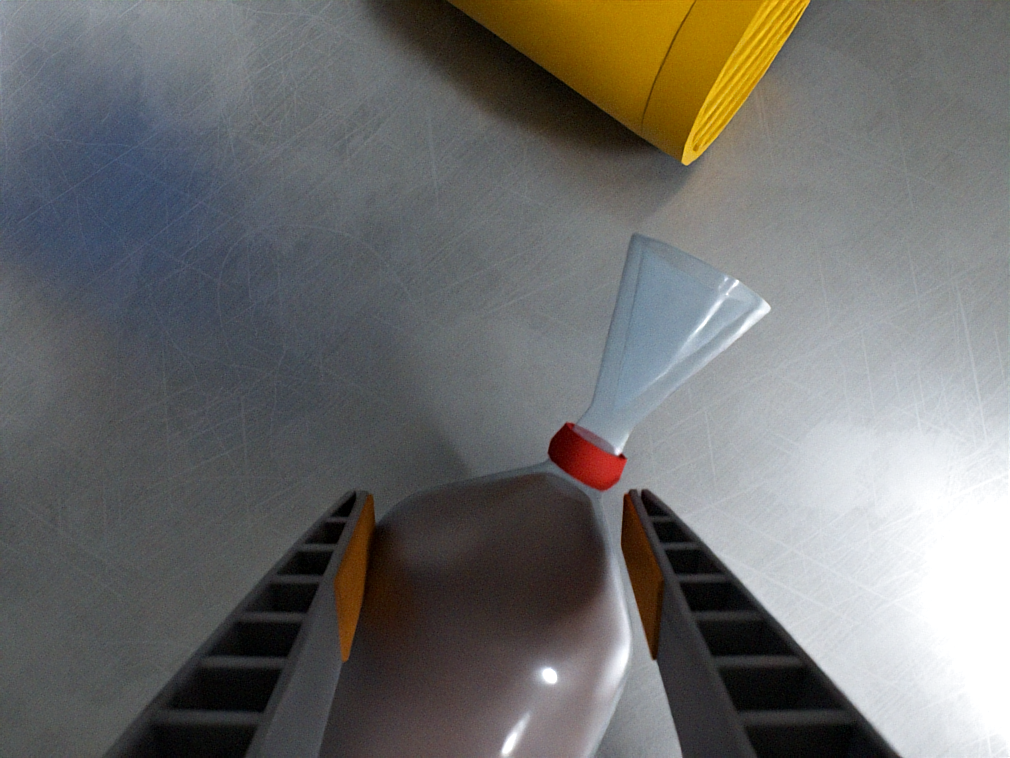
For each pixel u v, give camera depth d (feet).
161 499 0.651
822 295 0.604
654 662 0.586
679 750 0.575
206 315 0.667
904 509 0.577
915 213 0.602
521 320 0.631
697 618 0.326
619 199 0.634
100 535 0.654
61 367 0.678
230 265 0.670
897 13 0.624
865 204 0.608
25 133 0.713
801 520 0.585
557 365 0.623
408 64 0.672
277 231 0.668
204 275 0.672
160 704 0.273
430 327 0.640
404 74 0.672
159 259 0.679
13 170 0.710
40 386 0.679
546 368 0.624
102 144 0.701
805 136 0.621
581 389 0.618
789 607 0.578
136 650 0.638
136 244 0.684
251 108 0.686
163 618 0.638
